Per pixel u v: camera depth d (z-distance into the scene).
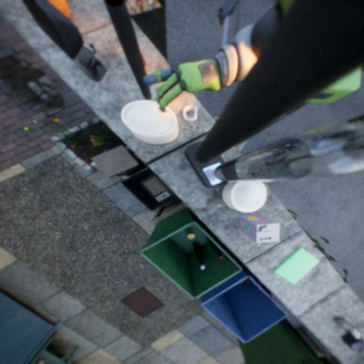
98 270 1.352
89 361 1.430
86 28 0.351
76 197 1.256
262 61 0.083
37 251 1.258
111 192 1.290
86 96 0.362
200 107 0.405
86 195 1.266
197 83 0.197
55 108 1.160
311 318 0.547
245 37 0.169
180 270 0.653
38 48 0.340
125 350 1.474
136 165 0.923
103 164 0.891
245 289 0.854
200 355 1.612
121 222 1.334
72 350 1.395
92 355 1.428
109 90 0.367
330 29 0.054
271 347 0.688
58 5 0.305
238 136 0.167
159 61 0.379
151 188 1.326
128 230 1.352
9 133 1.132
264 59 0.081
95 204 1.285
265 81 0.087
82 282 1.342
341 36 0.054
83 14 0.343
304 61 0.067
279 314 0.659
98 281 1.363
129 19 0.195
